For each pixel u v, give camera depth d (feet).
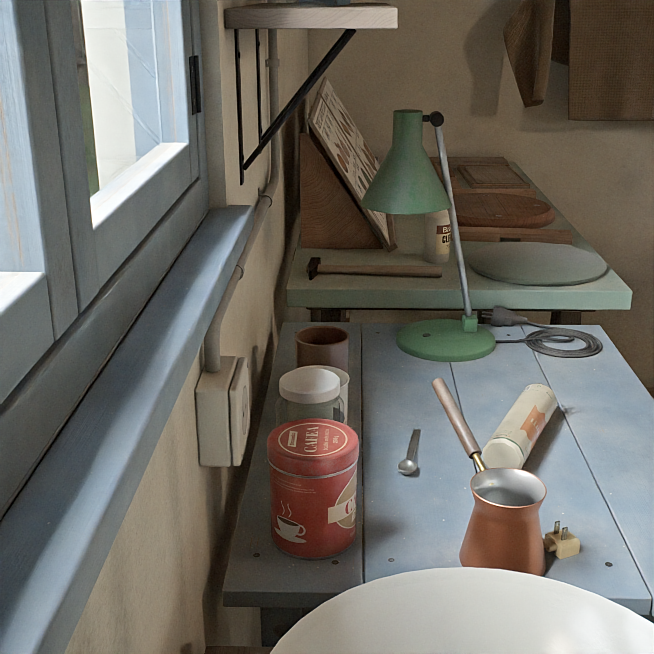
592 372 4.603
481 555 2.960
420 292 5.370
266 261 4.998
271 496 3.118
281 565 3.067
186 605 2.685
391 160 4.554
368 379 4.524
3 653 1.134
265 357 4.990
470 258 5.814
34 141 1.583
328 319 5.828
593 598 2.550
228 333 3.520
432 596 2.631
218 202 3.436
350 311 10.034
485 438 3.930
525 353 4.845
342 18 3.305
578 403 4.260
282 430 3.150
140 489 2.090
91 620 1.710
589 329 5.184
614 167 9.364
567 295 5.348
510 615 2.617
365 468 3.684
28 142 1.576
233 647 2.923
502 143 9.310
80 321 1.849
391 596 2.600
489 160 9.031
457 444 3.877
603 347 4.924
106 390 1.874
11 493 1.473
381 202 4.536
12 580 1.273
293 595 2.942
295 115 7.263
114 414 1.768
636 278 9.790
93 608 1.722
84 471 1.560
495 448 3.596
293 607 2.960
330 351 4.165
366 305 5.411
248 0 4.077
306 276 5.613
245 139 4.007
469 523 3.035
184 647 2.660
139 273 2.329
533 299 5.364
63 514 1.432
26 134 1.571
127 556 1.977
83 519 1.418
